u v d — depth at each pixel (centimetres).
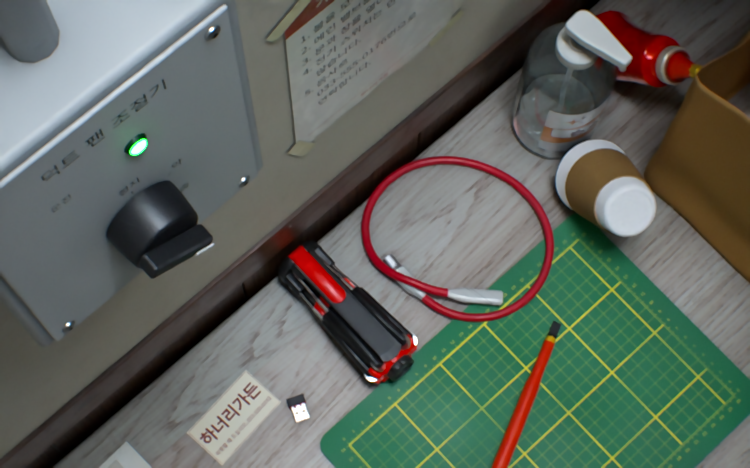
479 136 127.5
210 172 71.9
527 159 126.9
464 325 121.9
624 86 129.1
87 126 57.9
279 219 113.4
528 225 125.0
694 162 116.5
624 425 119.4
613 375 120.7
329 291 118.2
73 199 62.4
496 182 126.2
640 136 127.7
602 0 131.8
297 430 119.4
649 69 119.5
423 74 111.8
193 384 120.5
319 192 115.2
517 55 128.2
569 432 119.2
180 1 58.2
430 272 123.7
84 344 102.4
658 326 122.0
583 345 121.4
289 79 91.7
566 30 110.4
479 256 124.1
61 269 67.5
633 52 120.2
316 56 92.0
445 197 125.8
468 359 121.0
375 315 118.0
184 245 67.9
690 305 123.0
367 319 117.5
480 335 121.6
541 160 126.9
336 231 124.7
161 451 118.8
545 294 122.8
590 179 117.5
